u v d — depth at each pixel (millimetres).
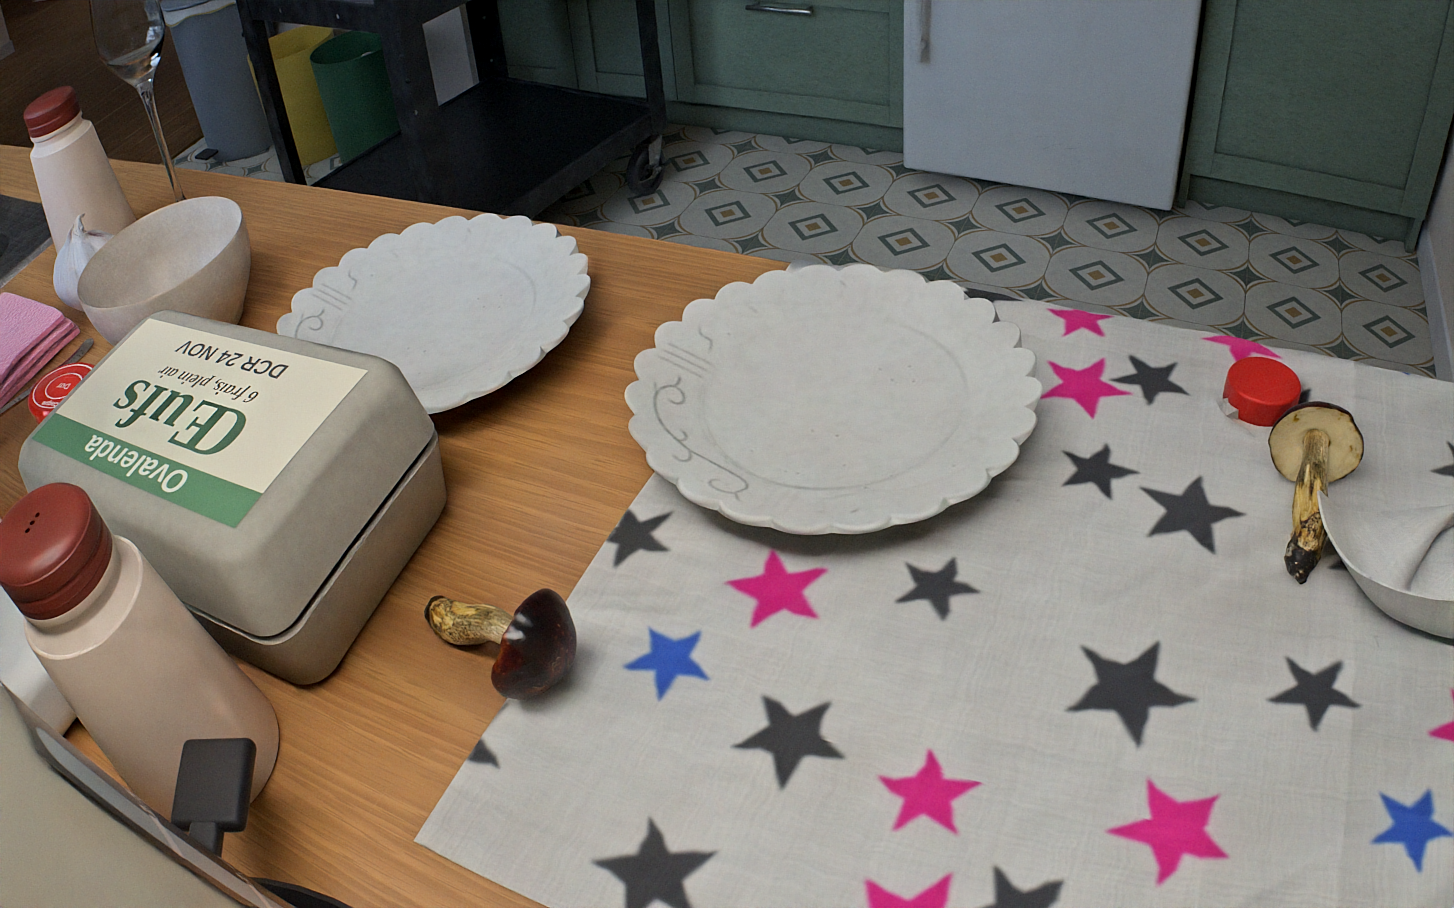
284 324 405
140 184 567
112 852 104
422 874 245
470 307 437
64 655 196
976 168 2286
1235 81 2082
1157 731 294
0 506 334
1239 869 257
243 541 252
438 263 457
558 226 510
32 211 541
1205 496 371
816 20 2264
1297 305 2030
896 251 2145
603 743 286
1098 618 328
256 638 264
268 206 534
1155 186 2189
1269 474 380
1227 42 2027
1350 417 356
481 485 367
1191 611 330
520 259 455
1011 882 256
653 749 285
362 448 299
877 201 2302
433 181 1678
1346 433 361
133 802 128
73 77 3322
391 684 295
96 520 208
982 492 371
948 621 327
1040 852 264
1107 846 265
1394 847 259
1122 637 322
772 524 328
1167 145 2124
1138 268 2116
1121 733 294
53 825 91
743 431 375
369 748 276
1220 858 260
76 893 88
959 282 2062
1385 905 244
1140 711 300
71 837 95
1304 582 336
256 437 283
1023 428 362
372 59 2255
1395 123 2024
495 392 409
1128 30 1995
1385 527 348
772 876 256
